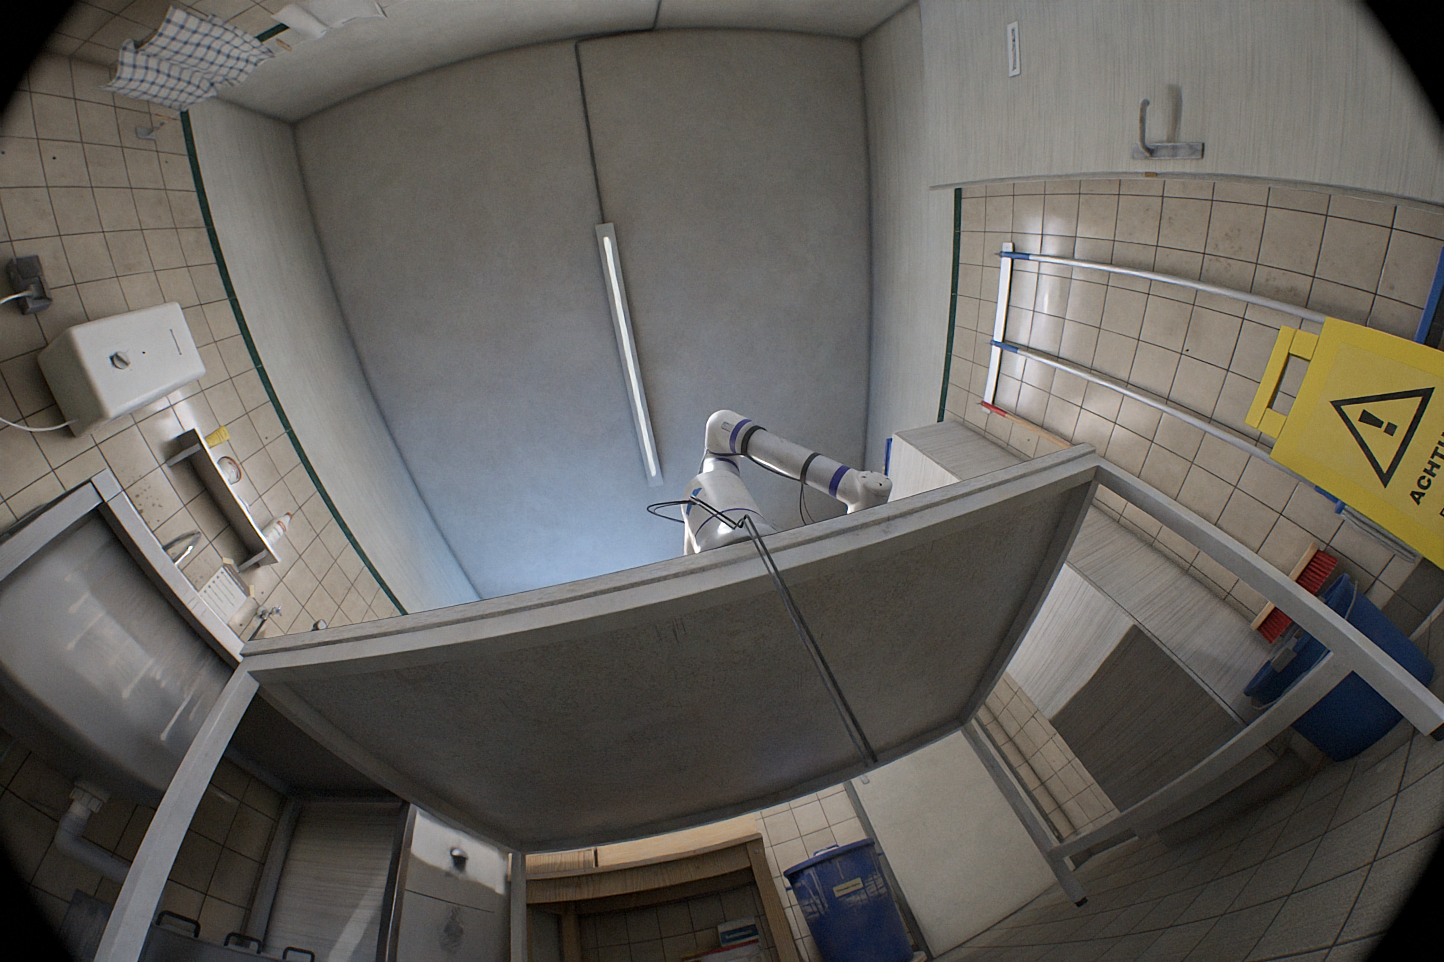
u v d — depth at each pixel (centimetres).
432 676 61.1
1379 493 22.3
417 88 125.1
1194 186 58.8
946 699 122.2
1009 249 130.5
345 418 167.4
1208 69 35.6
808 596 71.3
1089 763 92.6
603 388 230.7
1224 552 44.8
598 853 123.1
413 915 64.7
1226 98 35.7
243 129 82.9
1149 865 61.2
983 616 96.3
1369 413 23.8
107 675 25.3
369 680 58.4
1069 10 56.9
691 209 192.2
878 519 65.9
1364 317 29.3
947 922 110.7
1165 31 39.0
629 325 207.7
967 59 97.8
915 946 106.6
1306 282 40.4
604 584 60.2
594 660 67.2
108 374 41.4
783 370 251.6
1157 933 31.0
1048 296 121.9
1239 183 43.4
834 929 99.5
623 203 183.0
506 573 277.7
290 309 128.8
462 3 86.1
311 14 45.6
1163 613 79.0
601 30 131.5
